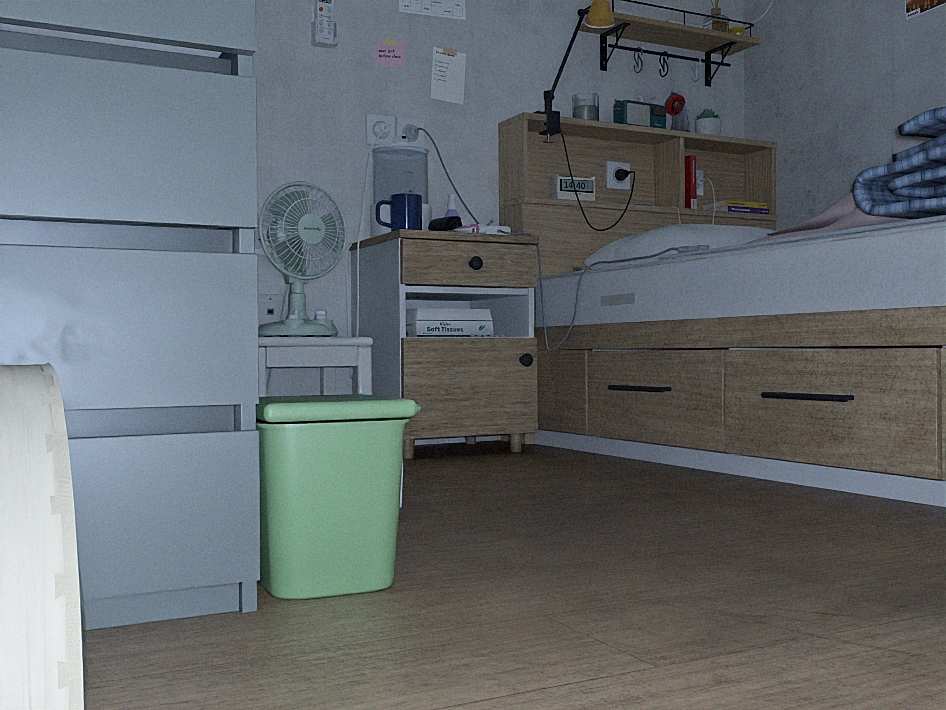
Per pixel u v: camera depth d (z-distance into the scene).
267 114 2.589
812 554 1.249
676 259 2.210
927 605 0.996
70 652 0.511
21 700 0.496
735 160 3.292
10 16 0.875
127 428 0.961
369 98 2.720
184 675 0.797
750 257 2.000
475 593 1.061
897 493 1.695
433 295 2.542
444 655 0.845
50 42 0.931
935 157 1.664
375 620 0.957
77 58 0.901
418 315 2.493
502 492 1.822
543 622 0.945
